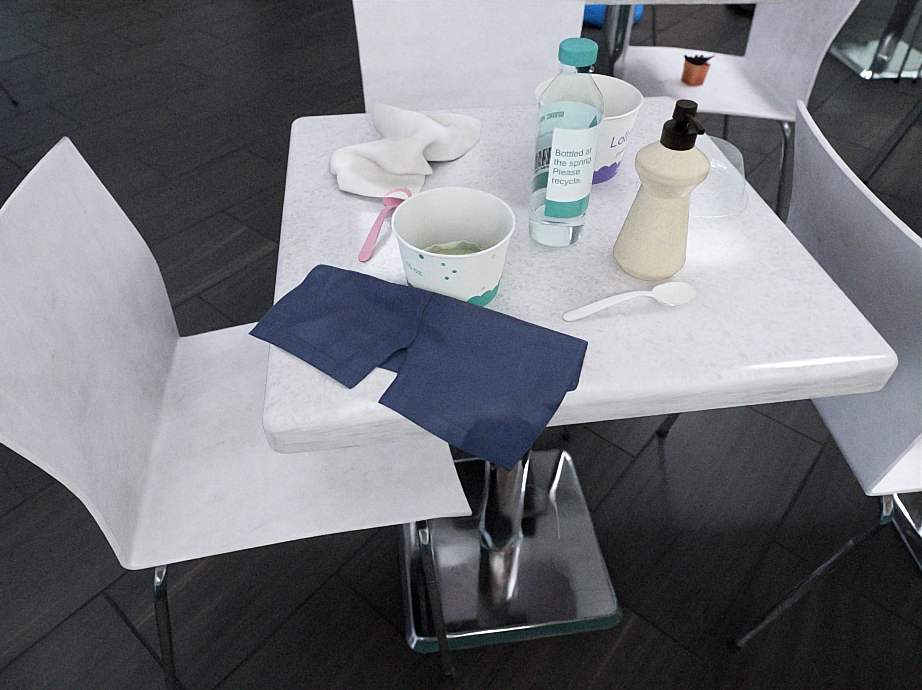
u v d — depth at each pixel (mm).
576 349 580
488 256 590
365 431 554
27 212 759
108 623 1183
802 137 923
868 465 870
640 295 630
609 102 832
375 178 807
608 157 784
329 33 3311
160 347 994
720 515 1344
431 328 596
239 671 1125
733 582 1241
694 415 1533
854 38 3279
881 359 595
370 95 1332
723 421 1520
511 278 676
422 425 546
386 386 568
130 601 1212
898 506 1330
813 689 1106
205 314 1783
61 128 2562
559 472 1384
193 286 1868
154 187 2251
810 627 1181
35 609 1201
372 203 777
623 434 1492
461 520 1302
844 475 1414
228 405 976
